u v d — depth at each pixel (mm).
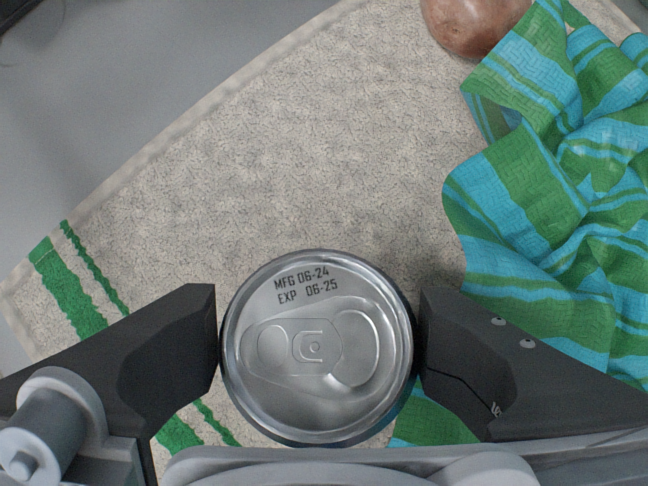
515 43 235
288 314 149
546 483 79
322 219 277
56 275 269
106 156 288
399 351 147
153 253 272
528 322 191
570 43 272
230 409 257
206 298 148
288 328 148
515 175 202
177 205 278
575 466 83
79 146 289
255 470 58
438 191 281
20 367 262
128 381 114
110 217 276
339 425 143
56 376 79
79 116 293
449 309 145
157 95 296
